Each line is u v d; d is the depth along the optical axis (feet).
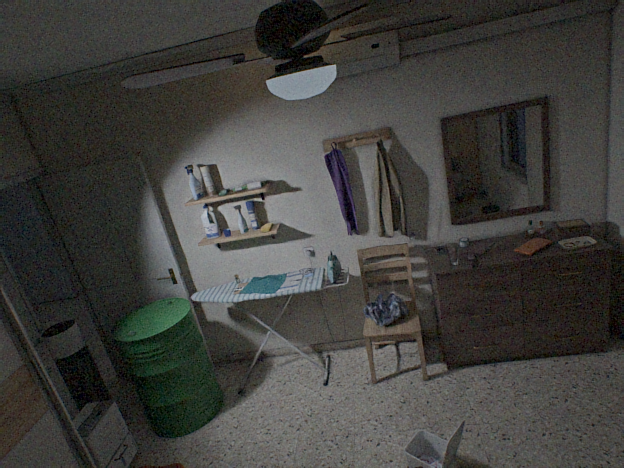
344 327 11.894
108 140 10.994
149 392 10.149
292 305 12.234
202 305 12.554
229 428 10.472
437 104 9.849
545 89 9.500
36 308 21.013
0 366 7.338
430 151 10.254
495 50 9.321
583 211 10.398
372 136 10.206
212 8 6.808
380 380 10.928
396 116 10.040
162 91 10.393
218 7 6.834
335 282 10.275
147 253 11.646
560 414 8.817
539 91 9.528
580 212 10.415
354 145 10.328
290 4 3.887
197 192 10.792
